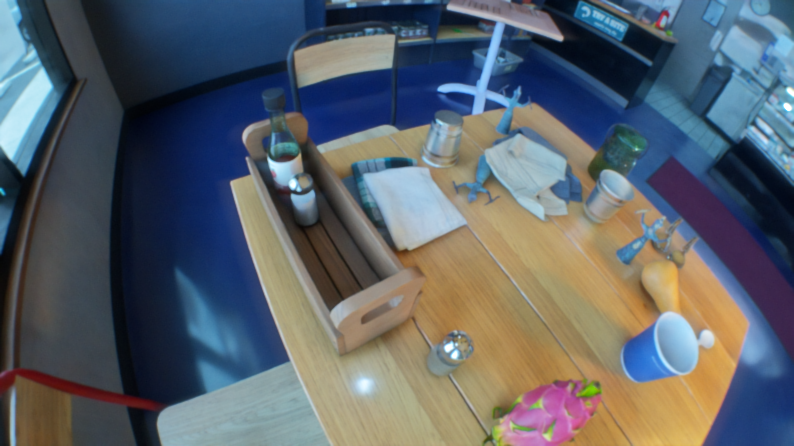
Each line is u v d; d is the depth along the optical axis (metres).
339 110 1.973
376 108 2.021
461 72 2.540
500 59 2.548
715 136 2.884
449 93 2.256
